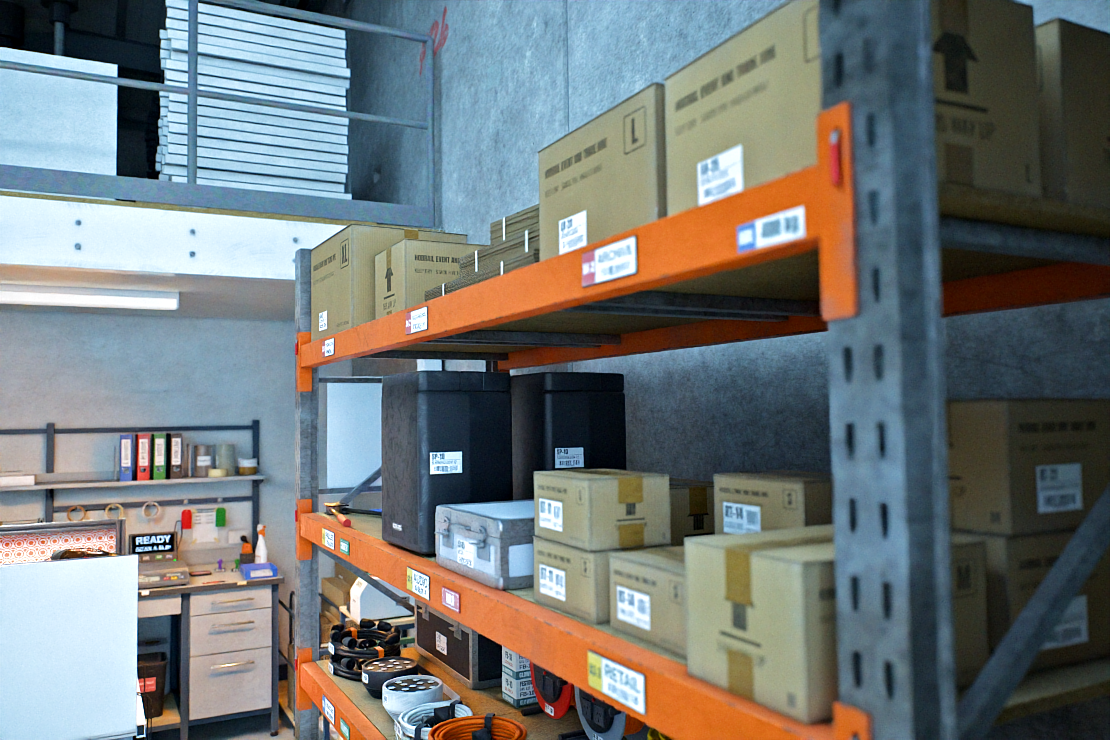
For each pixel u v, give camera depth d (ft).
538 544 5.320
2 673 8.964
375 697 9.003
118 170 31.326
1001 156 3.530
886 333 2.782
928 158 2.907
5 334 16.777
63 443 17.130
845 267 2.917
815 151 3.440
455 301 6.074
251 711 16.284
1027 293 5.102
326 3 22.446
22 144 13.060
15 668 9.018
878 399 2.807
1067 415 3.979
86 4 23.830
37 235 11.963
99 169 13.509
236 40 14.670
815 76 3.444
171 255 12.736
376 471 11.061
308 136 15.074
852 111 2.918
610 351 9.184
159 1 23.608
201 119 14.280
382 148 17.958
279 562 18.894
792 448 7.393
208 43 14.400
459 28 14.248
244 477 17.644
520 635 5.103
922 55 2.922
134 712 9.498
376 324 7.746
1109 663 3.897
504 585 5.686
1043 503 3.852
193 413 18.253
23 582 9.090
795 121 3.547
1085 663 3.902
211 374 18.456
